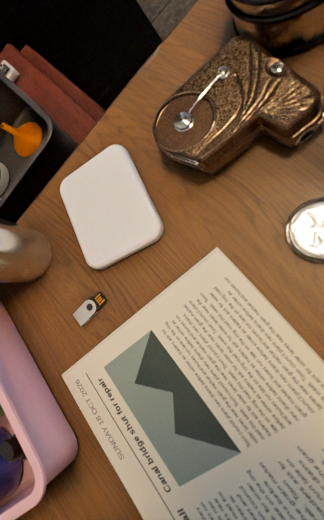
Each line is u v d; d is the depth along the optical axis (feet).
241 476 0.838
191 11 1.078
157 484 0.944
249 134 0.863
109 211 1.106
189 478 0.901
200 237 0.979
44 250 1.221
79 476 1.087
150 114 1.114
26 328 1.281
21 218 1.366
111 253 1.083
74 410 1.128
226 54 0.868
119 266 1.105
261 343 0.854
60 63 2.814
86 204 1.158
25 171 1.500
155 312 1.012
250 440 0.837
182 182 1.028
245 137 0.867
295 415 0.794
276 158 0.896
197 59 1.049
